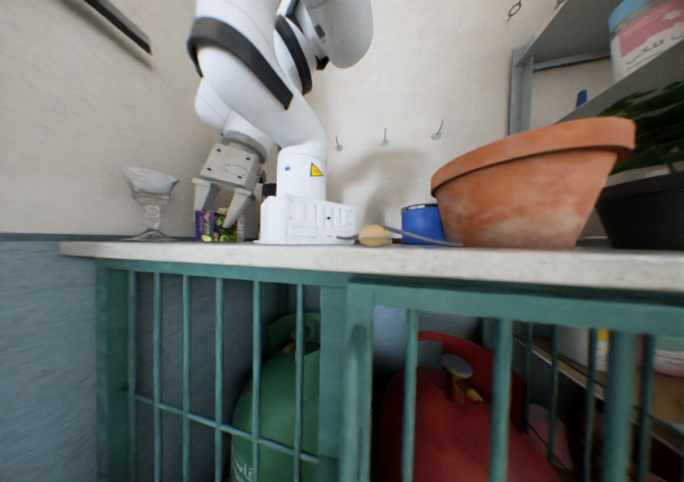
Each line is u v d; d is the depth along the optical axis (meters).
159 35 0.277
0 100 0.161
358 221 0.585
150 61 0.267
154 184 0.229
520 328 0.444
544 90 0.455
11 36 0.166
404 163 0.545
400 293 0.100
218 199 0.388
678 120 0.159
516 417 0.267
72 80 0.199
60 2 0.190
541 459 0.244
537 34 0.457
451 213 0.170
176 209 0.307
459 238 0.166
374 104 0.566
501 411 0.093
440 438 0.238
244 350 0.479
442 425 0.239
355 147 0.584
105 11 0.203
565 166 0.110
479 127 0.493
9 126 0.166
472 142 0.498
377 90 0.563
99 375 0.209
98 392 0.210
